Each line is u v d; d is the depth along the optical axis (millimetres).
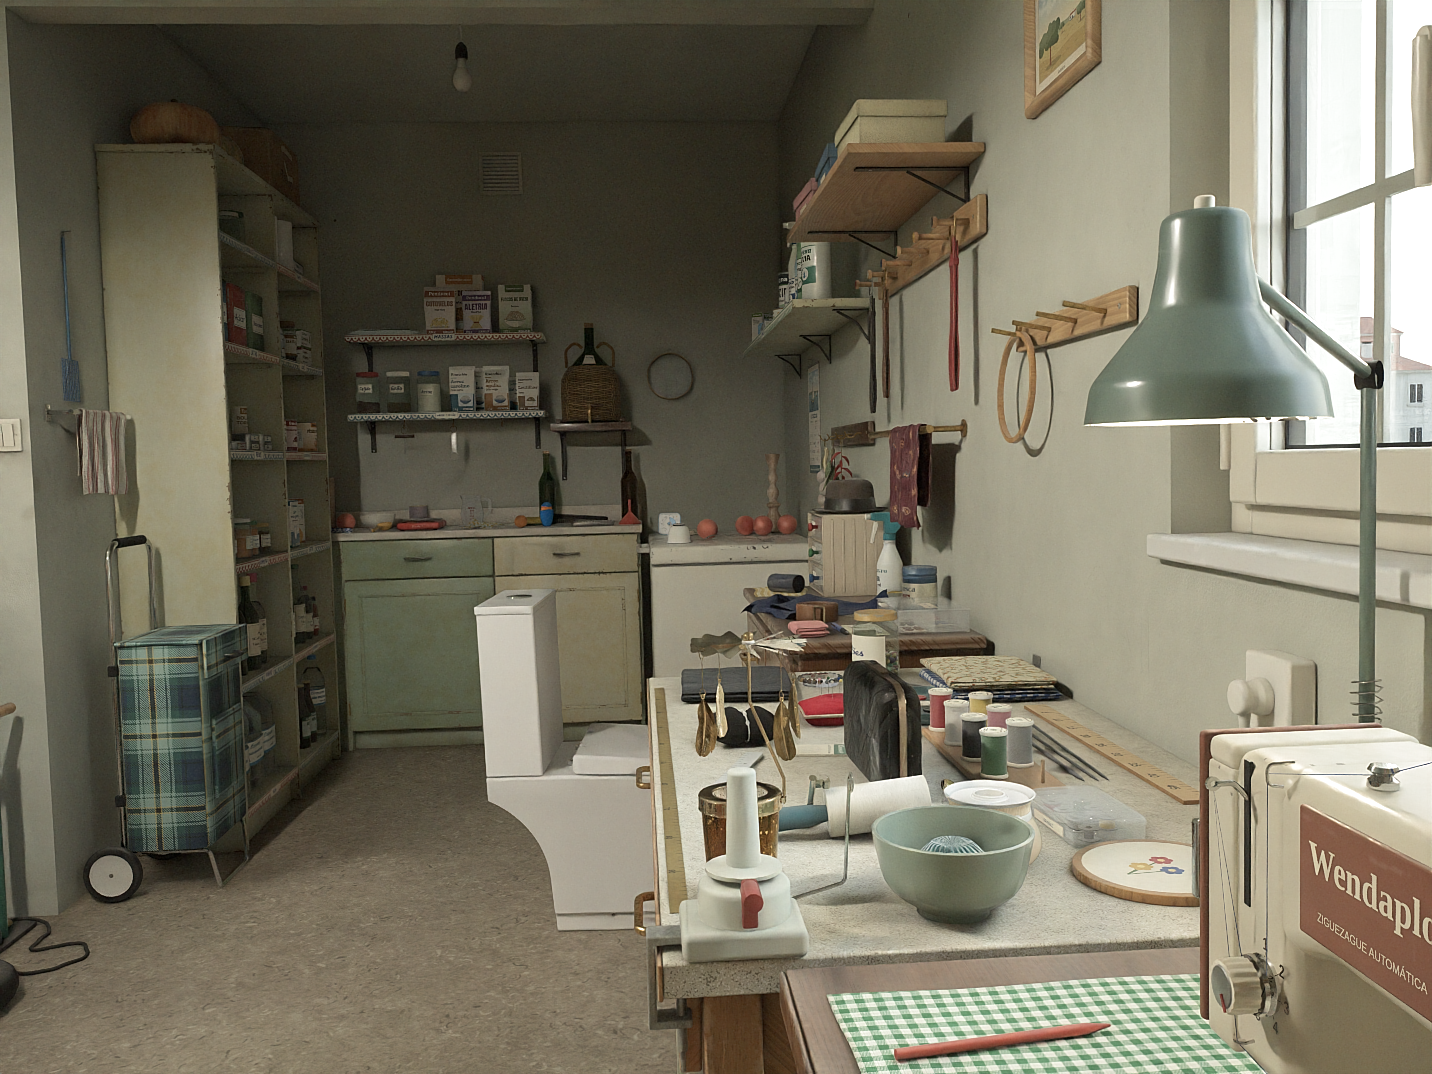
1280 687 1174
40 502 3093
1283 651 1224
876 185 2446
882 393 3183
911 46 2746
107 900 3194
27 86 3088
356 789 4275
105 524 3465
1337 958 485
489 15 3129
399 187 5136
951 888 930
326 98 4770
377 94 4735
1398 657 1037
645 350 5252
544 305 5209
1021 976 863
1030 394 1862
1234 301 726
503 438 5228
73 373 3284
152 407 3512
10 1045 2412
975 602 2351
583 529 4854
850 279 3603
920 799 1169
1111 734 1591
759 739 1563
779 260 5272
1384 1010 519
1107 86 1631
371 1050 2355
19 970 2778
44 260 3151
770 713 1634
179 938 2946
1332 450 1222
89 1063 2331
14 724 3088
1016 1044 760
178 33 4026
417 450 5205
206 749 3230
